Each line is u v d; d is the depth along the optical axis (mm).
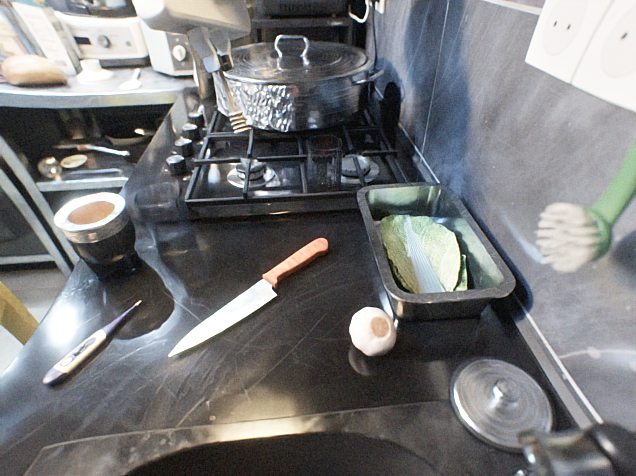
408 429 376
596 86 328
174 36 1255
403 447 364
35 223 1529
